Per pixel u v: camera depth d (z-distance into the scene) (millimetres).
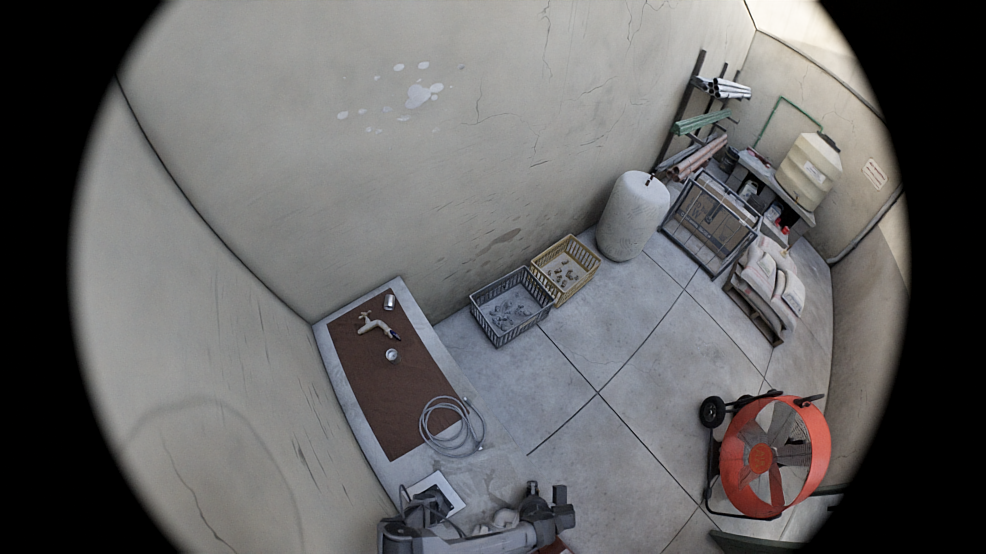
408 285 1135
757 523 626
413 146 694
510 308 1649
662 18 786
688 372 1364
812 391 1078
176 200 305
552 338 1537
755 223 1496
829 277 1841
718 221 1732
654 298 1701
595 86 935
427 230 977
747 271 1513
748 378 1278
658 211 1399
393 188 754
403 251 972
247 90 320
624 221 1553
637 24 759
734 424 929
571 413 1272
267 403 384
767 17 1258
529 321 1445
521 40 614
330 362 815
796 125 1764
